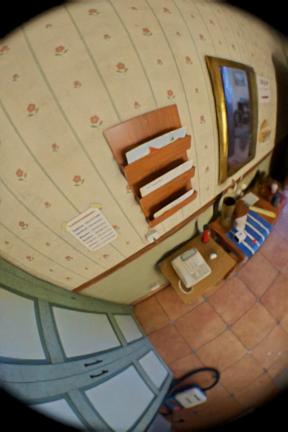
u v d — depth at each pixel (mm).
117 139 370
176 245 959
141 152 386
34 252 442
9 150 225
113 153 393
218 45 215
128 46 185
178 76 305
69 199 413
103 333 643
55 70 162
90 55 172
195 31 161
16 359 110
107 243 615
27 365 122
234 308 1053
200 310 1182
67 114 263
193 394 408
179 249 958
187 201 644
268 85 434
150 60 240
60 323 435
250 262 1297
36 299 419
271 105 581
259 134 707
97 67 208
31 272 483
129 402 206
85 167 382
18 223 348
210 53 249
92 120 308
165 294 1428
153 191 502
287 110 755
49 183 349
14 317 242
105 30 119
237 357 649
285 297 823
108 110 309
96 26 97
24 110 190
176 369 776
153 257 902
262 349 571
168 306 1323
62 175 358
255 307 950
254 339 709
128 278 928
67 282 648
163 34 169
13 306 273
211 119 473
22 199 321
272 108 608
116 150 390
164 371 678
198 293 722
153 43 194
